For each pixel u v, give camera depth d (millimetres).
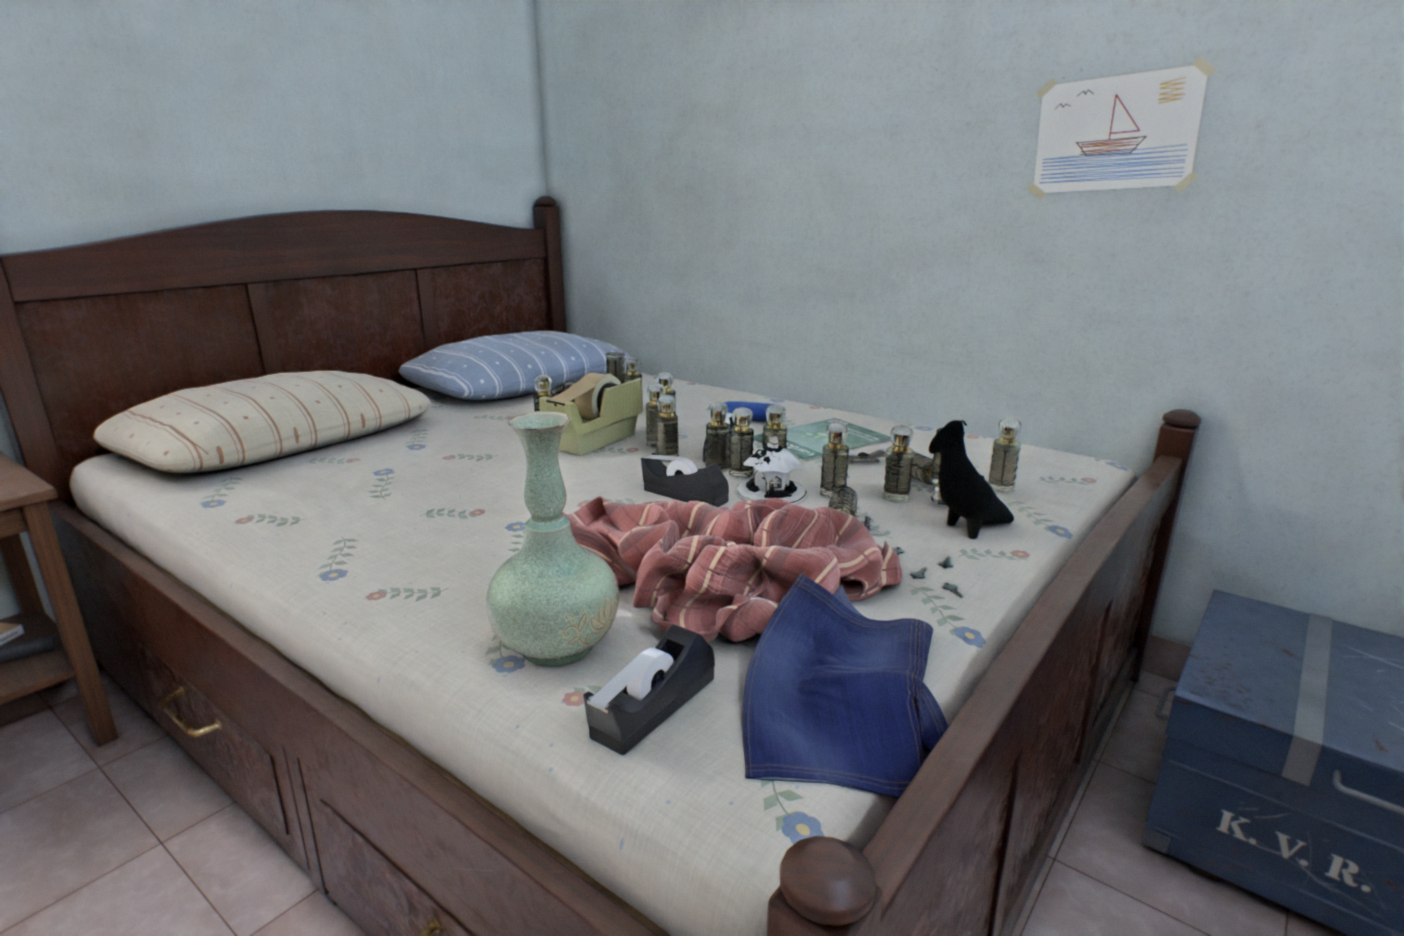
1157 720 1679
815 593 1008
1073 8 1590
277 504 1462
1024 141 1707
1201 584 1729
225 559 1284
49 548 1472
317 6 1982
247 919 1235
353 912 1172
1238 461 1624
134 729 1660
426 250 2279
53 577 1486
